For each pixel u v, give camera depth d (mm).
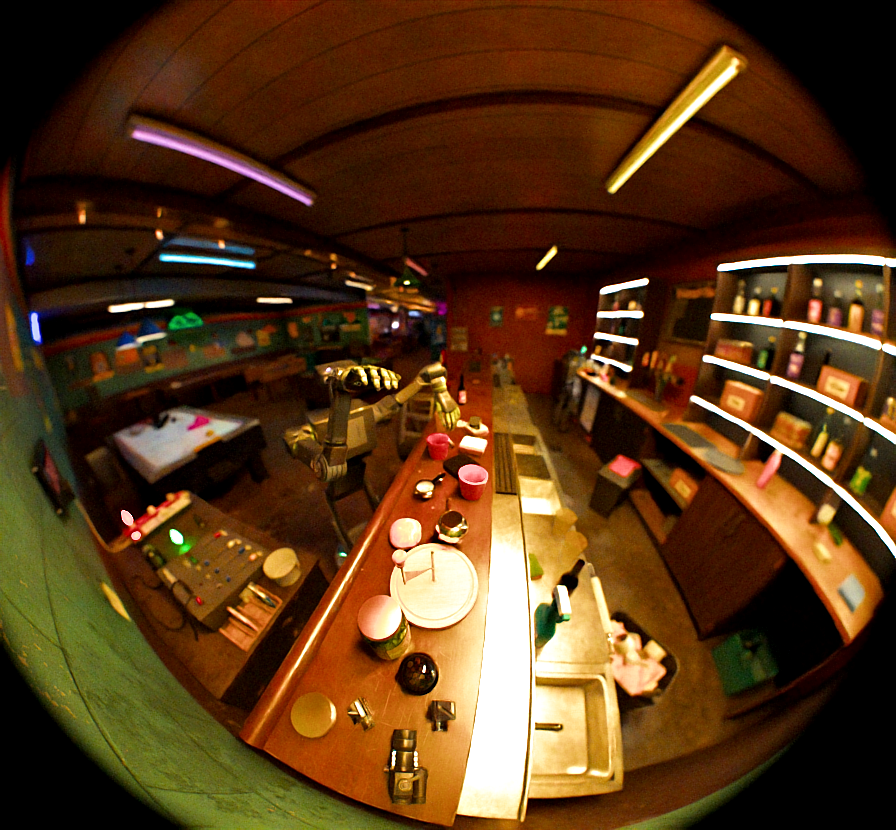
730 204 742
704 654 586
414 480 884
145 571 498
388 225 1990
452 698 274
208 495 2047
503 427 1353
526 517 986
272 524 1795
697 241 1352
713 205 851
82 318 1800
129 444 1586
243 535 763
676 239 1590
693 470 1306
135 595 401
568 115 610
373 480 2430
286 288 4000
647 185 961
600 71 330
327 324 3999
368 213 1732
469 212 1781
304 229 1869
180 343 4411
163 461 1378
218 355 5517
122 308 2261
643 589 1111
